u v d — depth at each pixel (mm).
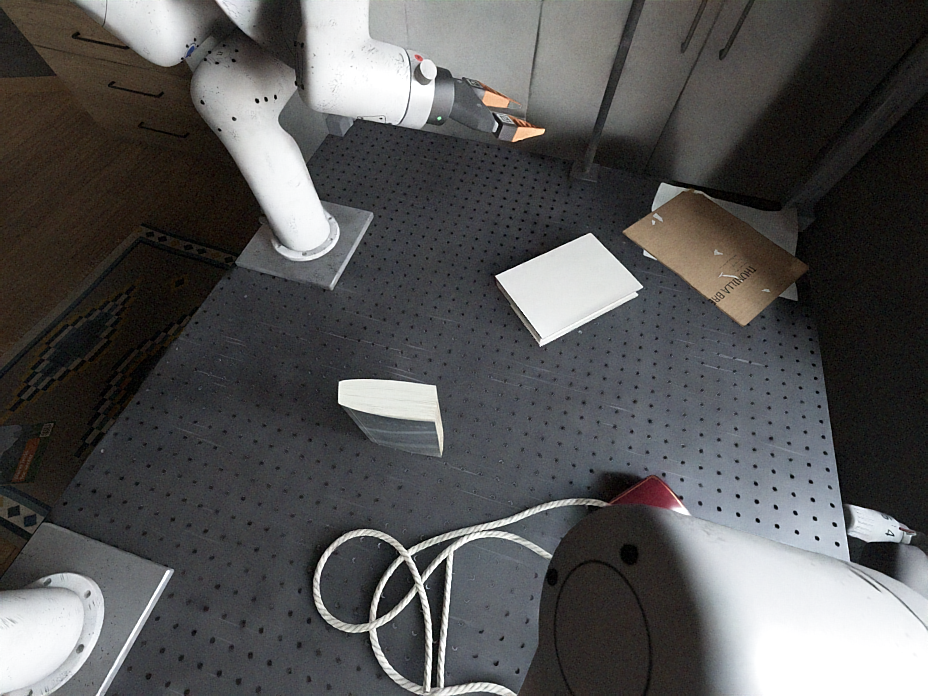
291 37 432
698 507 559
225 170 2073
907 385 811
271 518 546
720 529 120
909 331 839
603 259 736
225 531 538
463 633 488
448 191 854
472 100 479
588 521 131
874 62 871
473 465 583
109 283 1715
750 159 1114
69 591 480
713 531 115
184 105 1799
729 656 87
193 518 545
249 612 495
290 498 558
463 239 790
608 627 108
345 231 779
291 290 727
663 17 915
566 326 667
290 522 544
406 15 1073
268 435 600
